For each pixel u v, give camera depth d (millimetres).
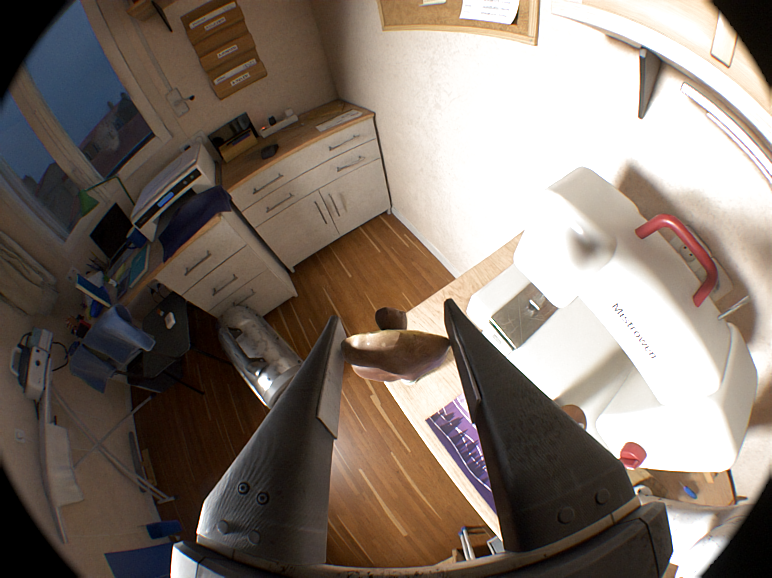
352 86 977
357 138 1010
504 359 83
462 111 573
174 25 389
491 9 260
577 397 267
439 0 320
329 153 1031
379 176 1296
